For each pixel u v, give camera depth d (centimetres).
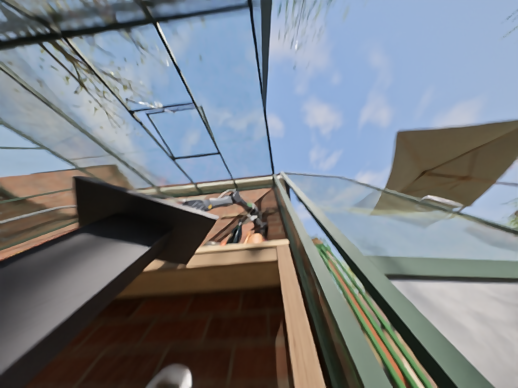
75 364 36.6
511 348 14.3
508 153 155.0
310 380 15.4
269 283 50.0
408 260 25.1
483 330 15.7
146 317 46.0
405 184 190.5
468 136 145.4
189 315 45.1
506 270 24.8
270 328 39.5
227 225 101.5
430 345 13.4
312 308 41.6
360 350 15.0
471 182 181.5
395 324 16.0
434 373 12.4
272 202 137.4
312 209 45.5
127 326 44.0
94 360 36.9
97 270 13.2
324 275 24.2
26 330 8.9
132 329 43.0
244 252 37.3
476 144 157.6
